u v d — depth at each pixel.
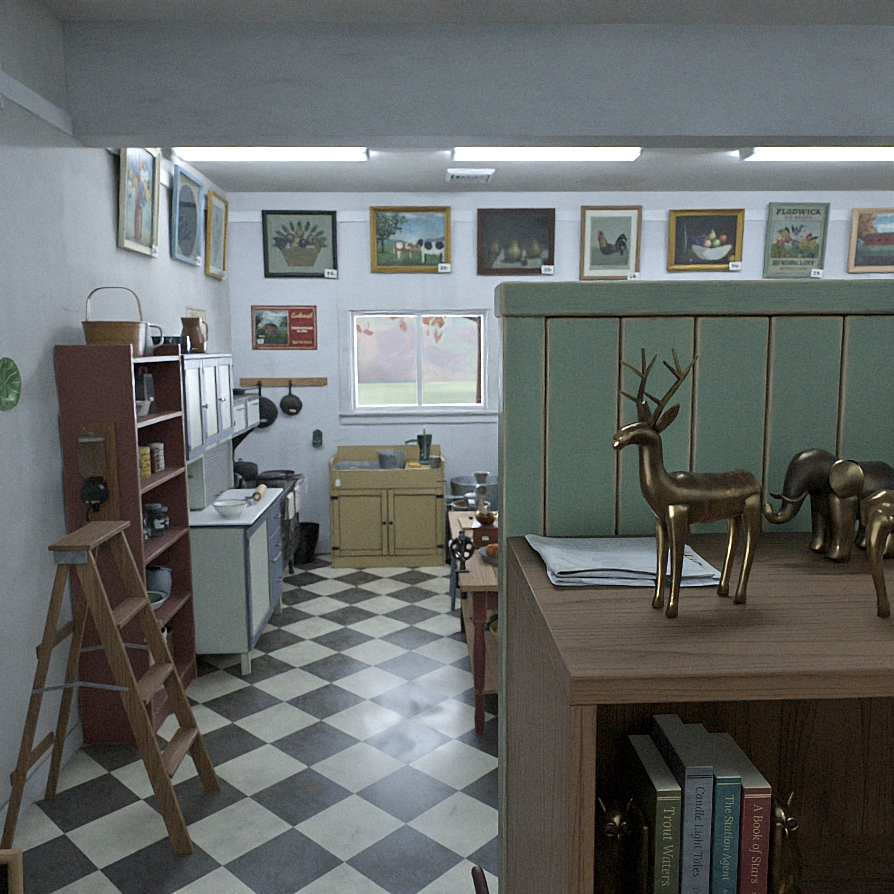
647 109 3.710
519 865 0.859
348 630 5.080
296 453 6.871
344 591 5.885
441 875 2.730
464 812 3.096
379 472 6.397
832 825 0.994
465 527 4.550
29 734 2.828
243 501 4.545
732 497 0.668
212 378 4.763
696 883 0.813
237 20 3.585
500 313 0.905
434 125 3.686
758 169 5.860
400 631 5.055
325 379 6.778
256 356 6.752
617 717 0.965
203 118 3.646
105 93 3.617
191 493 4.597
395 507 6.448
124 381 3.443
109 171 4.100
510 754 0.935
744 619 0.653
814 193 6.741
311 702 4.061
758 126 3.738
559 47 3.661
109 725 3.642
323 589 5.937
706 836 0.807
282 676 4.383
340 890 2.659
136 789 3.276
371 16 3.554
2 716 2.991
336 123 3.669
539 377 0.920
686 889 0.814
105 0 3.367
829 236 6.792
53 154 3.471
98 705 3.628
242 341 6.731
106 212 4.053
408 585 6.018
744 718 0.971
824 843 0.979
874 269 6.802
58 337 3.496
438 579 6.165
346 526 6.454
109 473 3.472
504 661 0.964
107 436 3.451
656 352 0.923
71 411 3.451
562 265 6.744
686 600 0.703
